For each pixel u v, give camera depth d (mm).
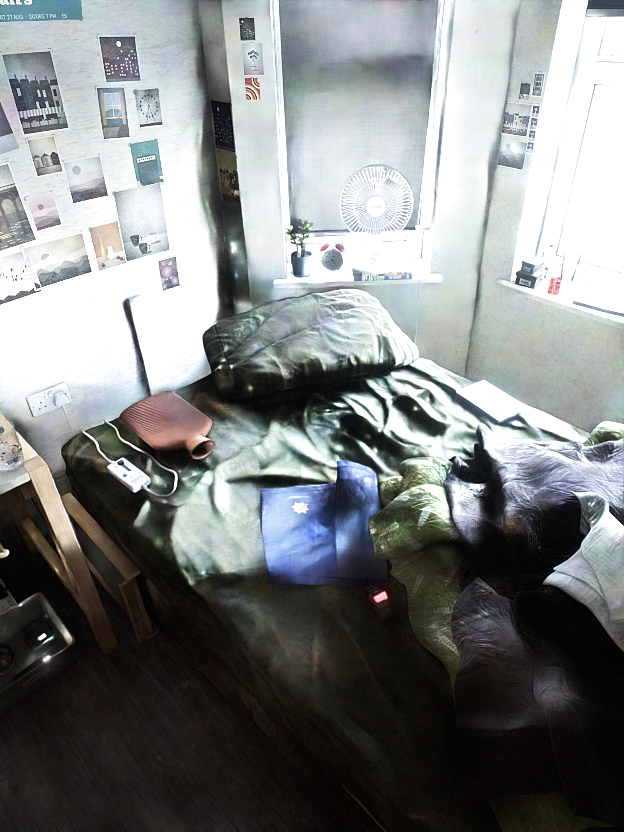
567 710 896
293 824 1418
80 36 1709
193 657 1676
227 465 1627
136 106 1899
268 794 1472
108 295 2114
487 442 1517
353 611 1258
